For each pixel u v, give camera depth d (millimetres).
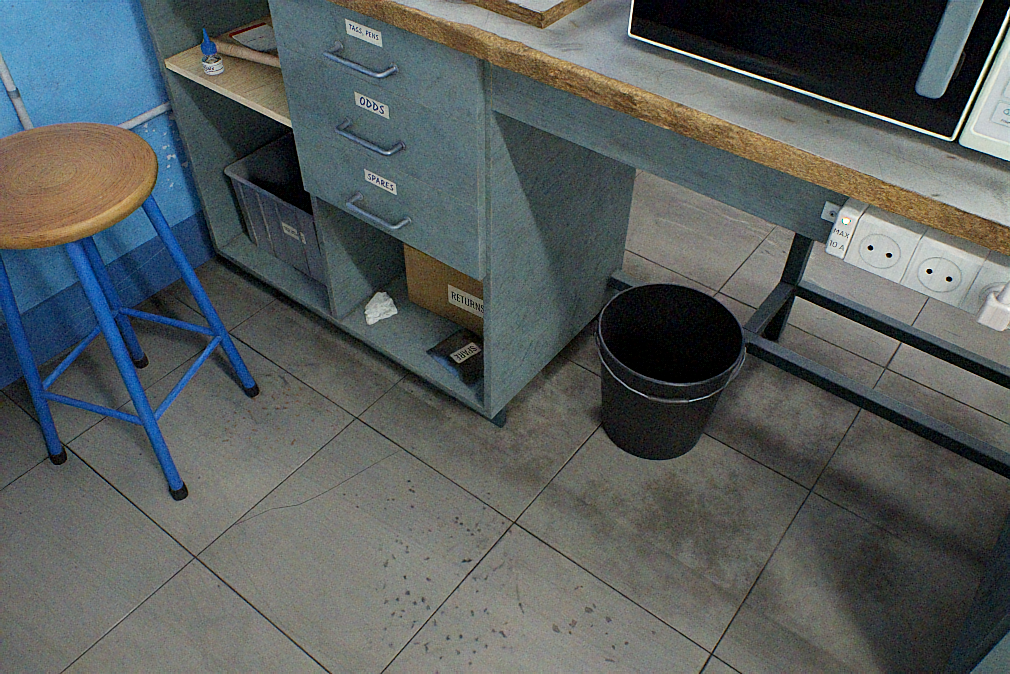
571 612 1418
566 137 1088
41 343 1791
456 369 1664
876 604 1434
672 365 1736
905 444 1678
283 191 1975
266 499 1573
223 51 1616
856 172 835
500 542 1512
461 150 1201
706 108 920
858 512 1564
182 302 1958
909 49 820
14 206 1215
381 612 1415
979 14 767
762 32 902
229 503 1566
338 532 1524
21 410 1722
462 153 1203
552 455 1651
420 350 1715
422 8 1095
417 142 1251
